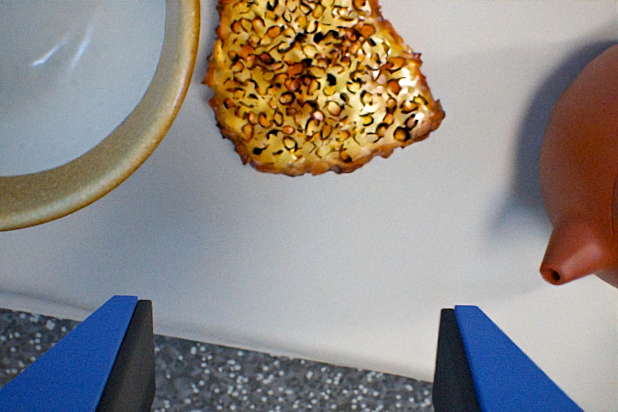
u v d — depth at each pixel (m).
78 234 0.312
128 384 0.113
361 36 0.275
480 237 0.326
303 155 0.286
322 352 0.337
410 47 0.299
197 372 0.343
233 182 0.310
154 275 0.320
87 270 0.317
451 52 0.301
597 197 0.267
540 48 0.303
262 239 0.319
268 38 0.274
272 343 0.334
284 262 0.323
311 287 0.327
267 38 0.274
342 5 0.272
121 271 0.318
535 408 0.107
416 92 0.282
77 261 0.315
